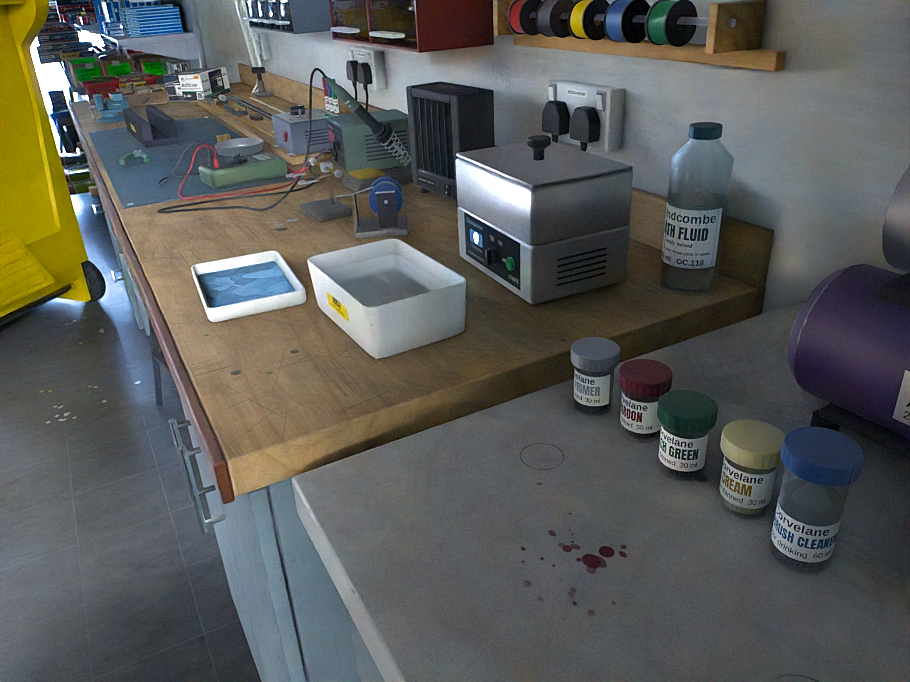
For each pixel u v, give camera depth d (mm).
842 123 739
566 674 411
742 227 865
